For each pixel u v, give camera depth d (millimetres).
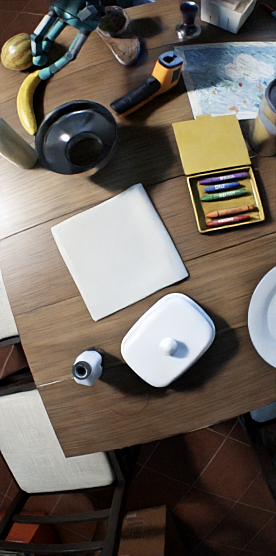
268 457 723
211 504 1345
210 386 618
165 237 621
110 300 631
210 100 627
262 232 616
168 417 623
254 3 585
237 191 607
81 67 653
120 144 641
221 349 618
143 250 629
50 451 931
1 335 961
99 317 633
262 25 621
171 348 549
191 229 627
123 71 645
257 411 889
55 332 644
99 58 650
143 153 637
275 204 614
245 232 618
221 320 619
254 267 616
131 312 633
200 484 1354
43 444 933
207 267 623
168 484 1366
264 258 614
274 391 607
